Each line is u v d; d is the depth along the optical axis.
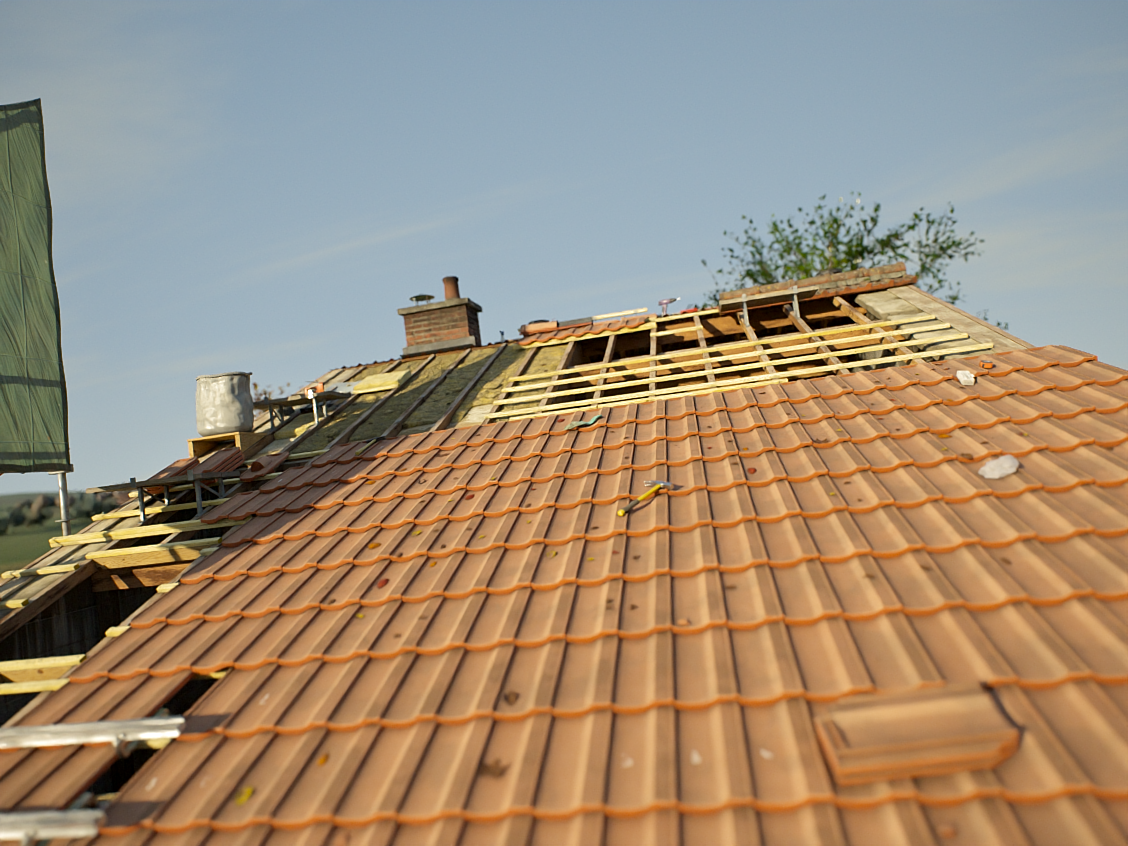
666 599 2.709
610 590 2.847
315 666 2.749
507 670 2.505
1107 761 1.739
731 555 2.930
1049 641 2.131
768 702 2.139
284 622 3.128
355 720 2.390
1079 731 1.843
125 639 3.245
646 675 2.343
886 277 7.346
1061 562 2.465
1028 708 1.931
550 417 5.088
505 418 5.614
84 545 4.691
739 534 3.094
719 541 3.063
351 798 2.075
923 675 2.083
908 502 3.050
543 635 2.638
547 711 2.256
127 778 4.452
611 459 4.154
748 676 2.249
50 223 5.030
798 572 2.754
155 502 5.293
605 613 2.681
